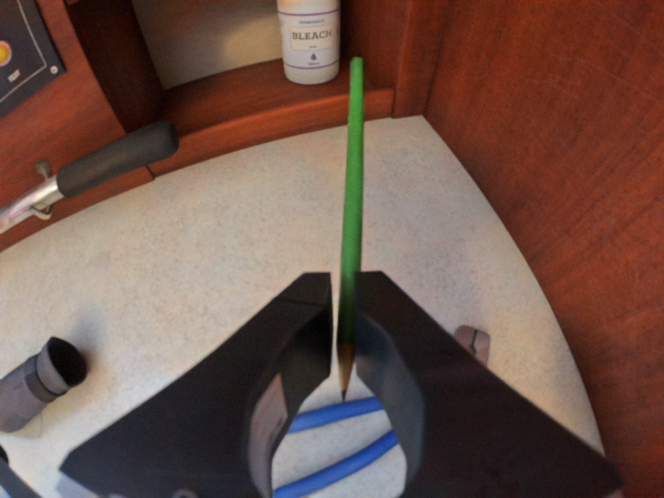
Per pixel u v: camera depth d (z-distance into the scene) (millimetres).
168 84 332
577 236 159
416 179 260
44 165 180
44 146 168
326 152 276
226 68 348
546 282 199
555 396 161
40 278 206
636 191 104
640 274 110
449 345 57
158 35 267
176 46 291
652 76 68
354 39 317
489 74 191
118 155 182
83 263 216
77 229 235
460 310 199
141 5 222
